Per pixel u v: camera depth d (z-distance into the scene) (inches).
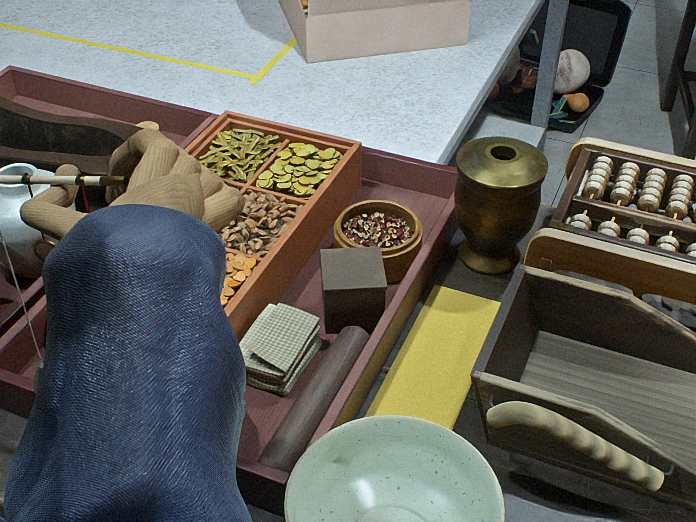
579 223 32.14
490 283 35.25
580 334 32.08
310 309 33.65
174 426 15.70
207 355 16.44
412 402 30.50
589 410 26.47
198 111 41.93
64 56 63.42
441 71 61.98
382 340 30.57
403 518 26.43
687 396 30.31
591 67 123.88
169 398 15.89
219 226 19.70
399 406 30.36
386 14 61.83
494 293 34.80
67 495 14.82
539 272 31.28
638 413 29.73
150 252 16.48
